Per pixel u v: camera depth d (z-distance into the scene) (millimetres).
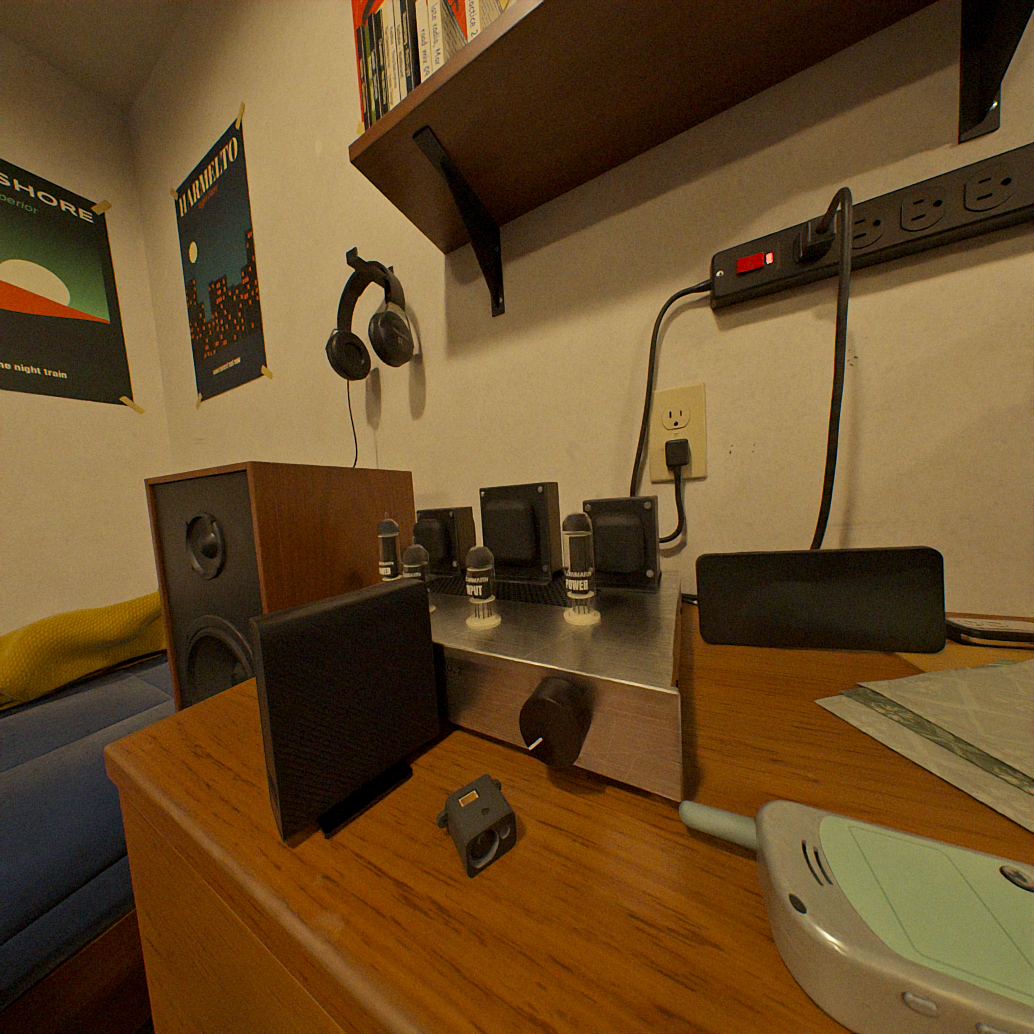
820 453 370
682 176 407
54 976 378
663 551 454
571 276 479
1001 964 80
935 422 328
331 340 587
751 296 377
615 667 168
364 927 116
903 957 83
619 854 133
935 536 335
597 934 109
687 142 401
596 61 328
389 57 384
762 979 97
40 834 369
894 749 171
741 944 105
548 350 504
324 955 110
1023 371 300
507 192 463
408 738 185
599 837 140
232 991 154
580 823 146
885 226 313
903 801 145
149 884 204
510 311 527
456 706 203
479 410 570
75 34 912
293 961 118
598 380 474
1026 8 256
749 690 229
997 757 158
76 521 986
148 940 217
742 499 407
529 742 157
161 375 1157
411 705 186
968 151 304
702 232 402
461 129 380
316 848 144
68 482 975
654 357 425
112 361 1057
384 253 638
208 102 873
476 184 448
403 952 109
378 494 481
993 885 95
